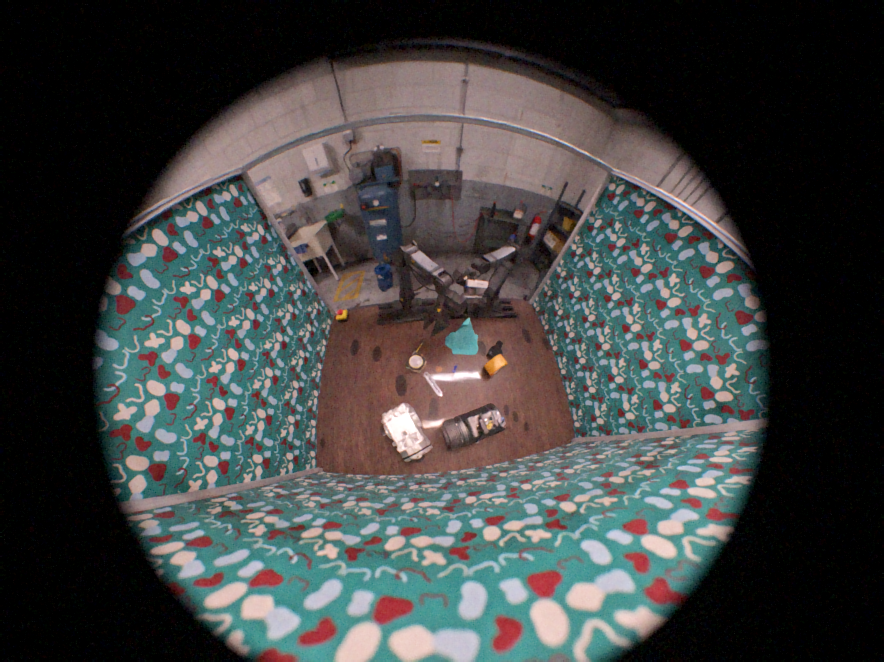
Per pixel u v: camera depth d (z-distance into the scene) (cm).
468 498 37.1
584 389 68.7
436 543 19.4
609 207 30.5
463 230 209.0
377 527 24.5
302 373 69.6
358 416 79.3
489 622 5.8
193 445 17.5
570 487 27.5
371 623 5.9
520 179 123.8
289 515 22.7
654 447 24.5
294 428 59.3
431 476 64.4
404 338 95.1
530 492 32.2
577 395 73.9
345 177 115.5
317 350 83.8
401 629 5.6
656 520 7.7
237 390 33.6
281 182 93.4
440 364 89.4
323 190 122.7
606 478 24.0
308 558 12.7
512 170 114.7
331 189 124.6
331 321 99.7
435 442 75.5
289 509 25.2
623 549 7.3
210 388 24.5
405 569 13.7
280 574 8.5
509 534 18.7
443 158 109.0
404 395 83.5
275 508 23.8
